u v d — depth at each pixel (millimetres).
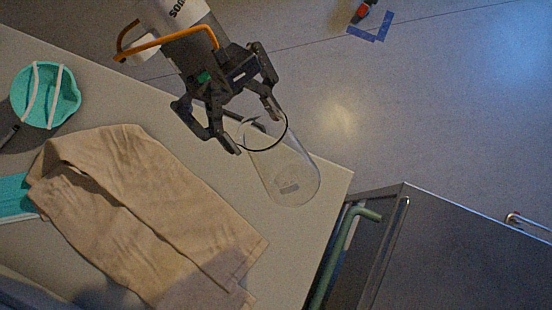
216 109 457
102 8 1802
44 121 743
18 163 760
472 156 1636
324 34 1749
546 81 1685
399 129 1665
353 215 777
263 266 714
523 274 679
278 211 731
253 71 383
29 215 740
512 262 684
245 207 734
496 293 675
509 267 683
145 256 719
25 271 723
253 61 377
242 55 378
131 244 719
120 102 776
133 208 729
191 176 745
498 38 1726
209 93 455
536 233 1571
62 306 674
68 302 701
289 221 727
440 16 1751
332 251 768
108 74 788
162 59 1748
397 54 1724
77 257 725
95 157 746
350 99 1693
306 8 1773
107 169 745
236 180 743
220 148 755
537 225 731
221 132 471
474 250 690
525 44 1718
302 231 723
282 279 710
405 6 1763
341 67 1720
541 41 1719
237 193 739
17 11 1815
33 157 762
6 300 627
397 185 752
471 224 698
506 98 1676
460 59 1713
